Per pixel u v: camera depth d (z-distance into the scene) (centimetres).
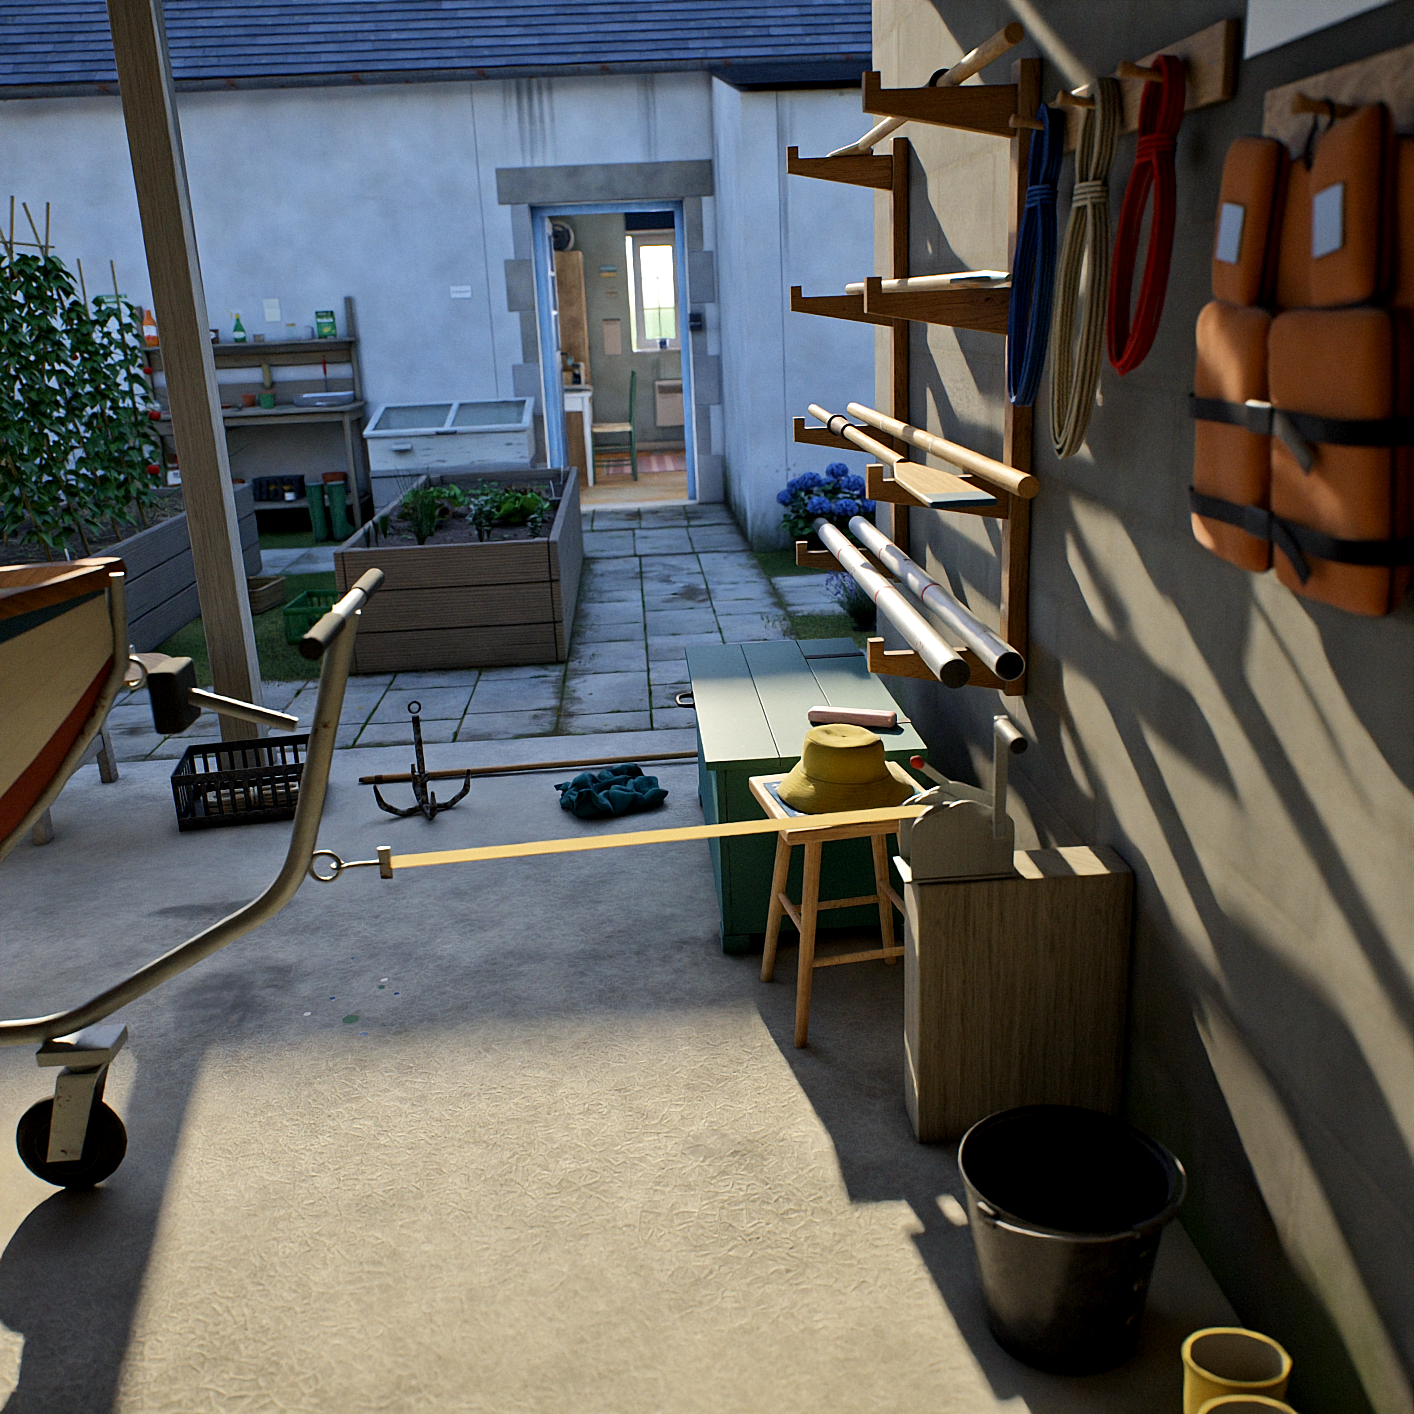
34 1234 219.0
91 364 634.8
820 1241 209.1
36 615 192.6
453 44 890.6
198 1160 236.5
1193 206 182.9
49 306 622.3
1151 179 186.8
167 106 382.6
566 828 380.0
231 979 301.3
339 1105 251.1
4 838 210.8
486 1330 193.9
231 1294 203.5
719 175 877.9
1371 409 126.7
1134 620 213.9
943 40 313.3
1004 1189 196.8
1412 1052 141.5
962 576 325.7
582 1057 263.5
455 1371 186.7
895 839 298.3
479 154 905.1
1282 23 154.8
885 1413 176.4
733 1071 256.3
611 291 1305.1
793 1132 236.7
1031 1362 182.1
